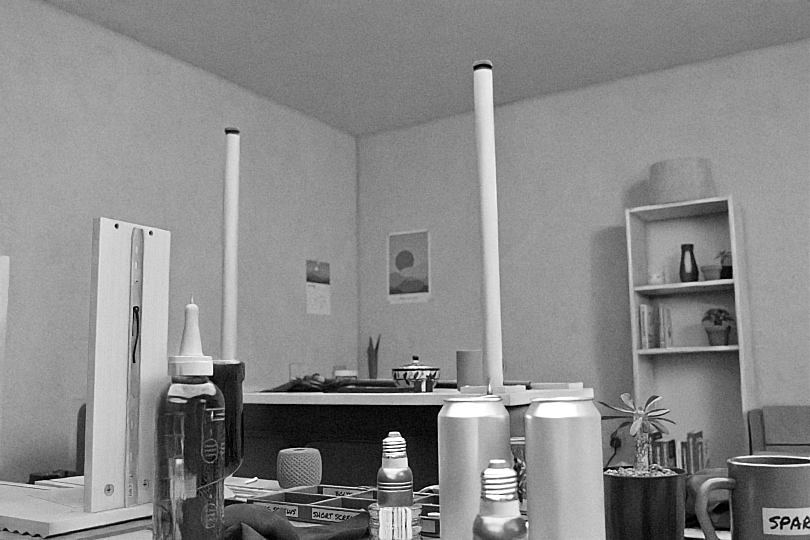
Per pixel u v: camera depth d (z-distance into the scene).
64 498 0.975
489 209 1.586
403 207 4.424
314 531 0.843
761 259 3.347
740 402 3.311
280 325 3.925
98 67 3.098
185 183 3.455
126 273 0.946
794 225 3.287
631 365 3.613
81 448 2.172
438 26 3.207
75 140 2.979
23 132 2.789
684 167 3.284
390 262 4.431
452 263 4.207
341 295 4.395
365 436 1.962
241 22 3.136
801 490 0.629
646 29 3.248
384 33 3.266
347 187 4.538
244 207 3.773
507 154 4.095
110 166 3.112
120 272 0.938
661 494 0.704
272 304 3.887
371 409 1.965
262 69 3.625
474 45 3.399
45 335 2.798
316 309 4.186
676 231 3.544
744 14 3.104
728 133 3.481
